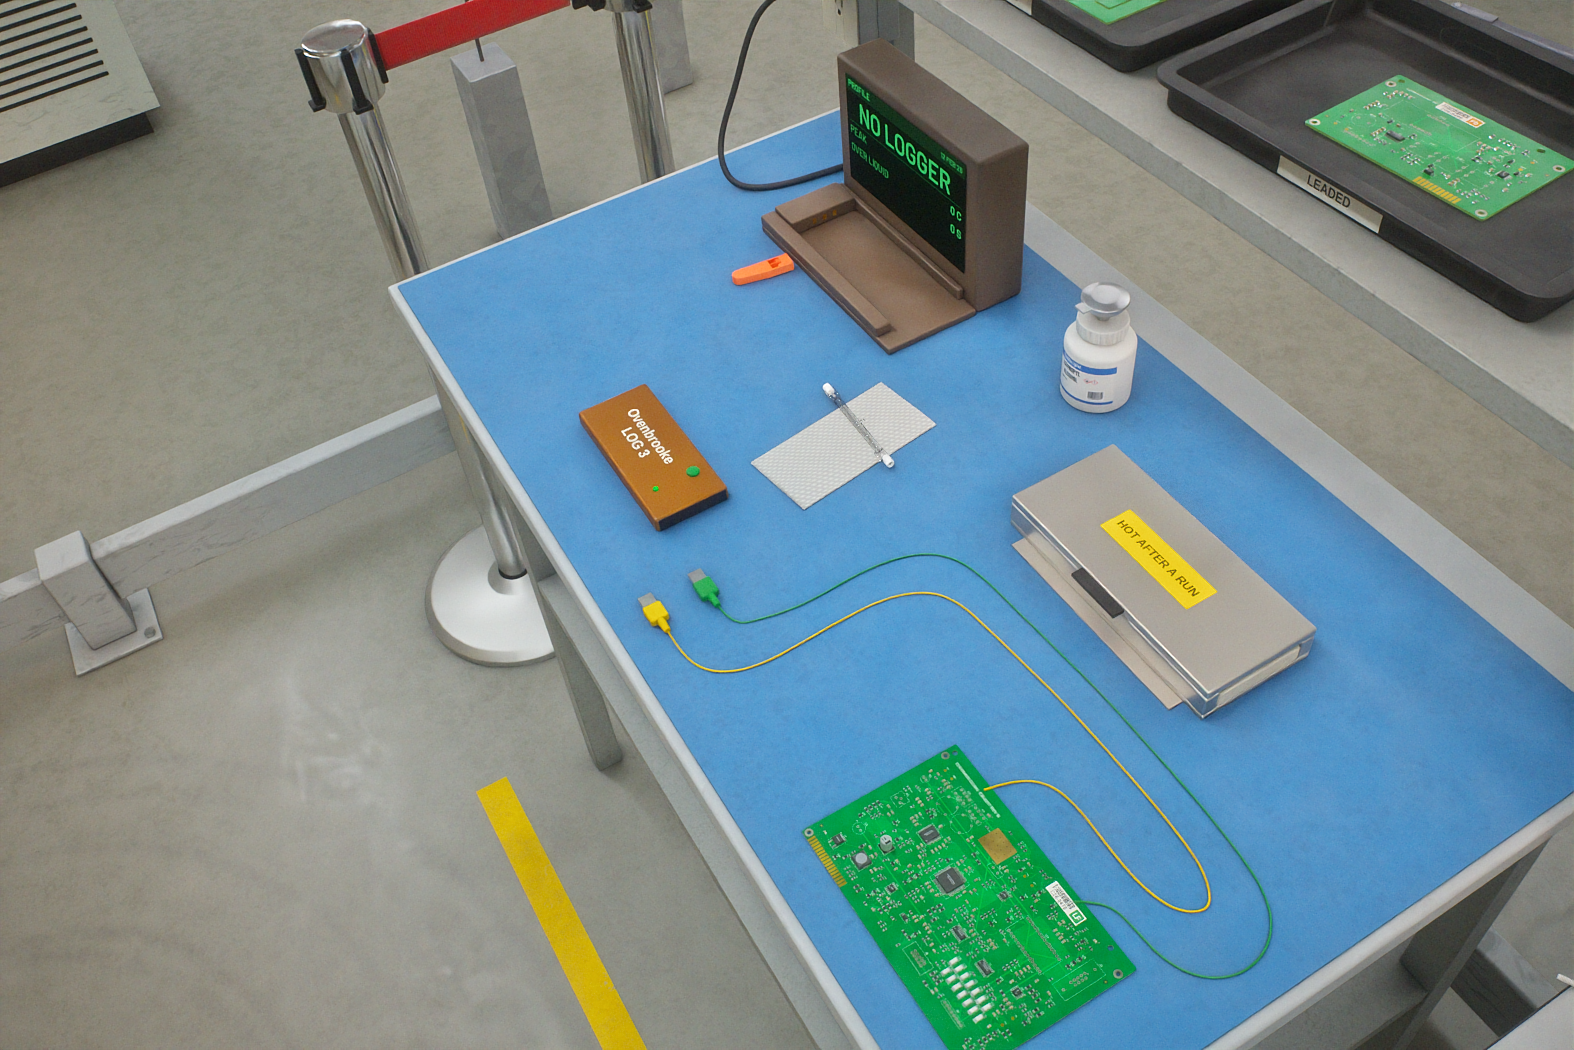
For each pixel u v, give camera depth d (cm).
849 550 111.8
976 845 92.7
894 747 98.8
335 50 154.4
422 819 202.3
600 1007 180.1
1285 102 78.8
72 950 192.8
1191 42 83.9
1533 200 70.6
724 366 128.6
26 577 219.0
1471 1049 165.4
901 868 92.1
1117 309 112.6
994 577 108.5
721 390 126.4
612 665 162.3
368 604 231.9
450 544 239.5
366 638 226.9
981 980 86.3
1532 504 222.2
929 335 128.5
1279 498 111.1
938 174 124.7
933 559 110.3
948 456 117.9
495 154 275.8
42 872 202.0
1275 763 94.9
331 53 154.5
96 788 211.5
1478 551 216.8
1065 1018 84.3
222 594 236.7
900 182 131.9
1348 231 70.9
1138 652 101.8
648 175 189.6
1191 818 92.7
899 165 130.6
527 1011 180.7
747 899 140.3
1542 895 177.6
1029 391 122.4
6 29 311.5
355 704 217.9
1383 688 98.1
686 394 126.5
